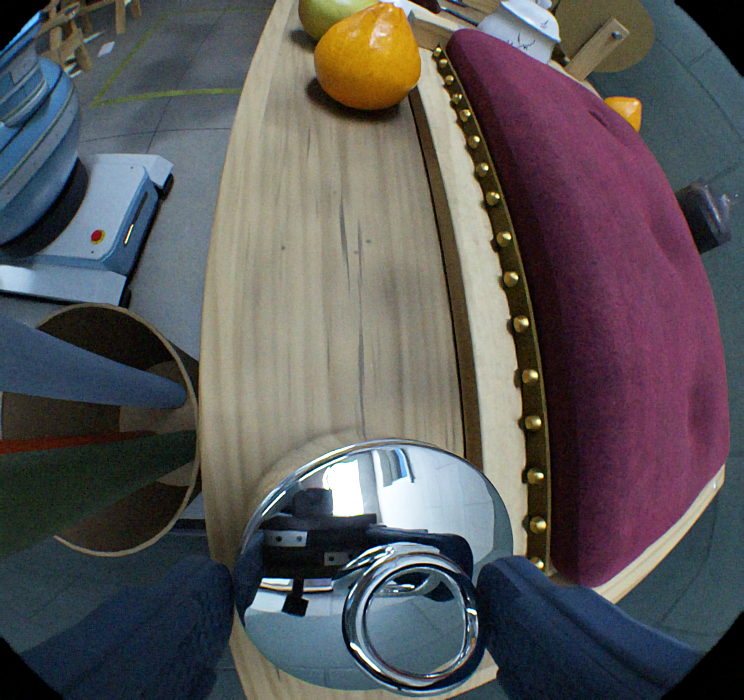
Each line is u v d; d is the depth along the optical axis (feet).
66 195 1.855
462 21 1.010
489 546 0.267
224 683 0.665
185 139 3.258
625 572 0.373
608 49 0.847
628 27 0.665
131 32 3.438
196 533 2.190
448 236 0.559
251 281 0.480
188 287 2.931
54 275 2.120
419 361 0.526
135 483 1.060
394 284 0.545
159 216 2.984
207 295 0.457
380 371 0.504
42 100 0.929
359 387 0.490
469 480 0.281
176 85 3.404
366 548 0.234
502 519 0.282
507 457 0.467
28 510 0.400
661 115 0.963
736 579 0.387
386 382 0.503
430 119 0.602
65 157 1.490
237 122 0.539
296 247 0.512
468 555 0.256
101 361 1.223
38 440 0.955
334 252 0.529
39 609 0.610
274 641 0.199
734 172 0.642
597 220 0.430
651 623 0.584
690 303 0.483
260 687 0.323
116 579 1.234
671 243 0.565
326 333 0.494
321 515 0.237
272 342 0.469
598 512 0.343
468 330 0.507
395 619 0.221
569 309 0.414
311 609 0.211
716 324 0.577
